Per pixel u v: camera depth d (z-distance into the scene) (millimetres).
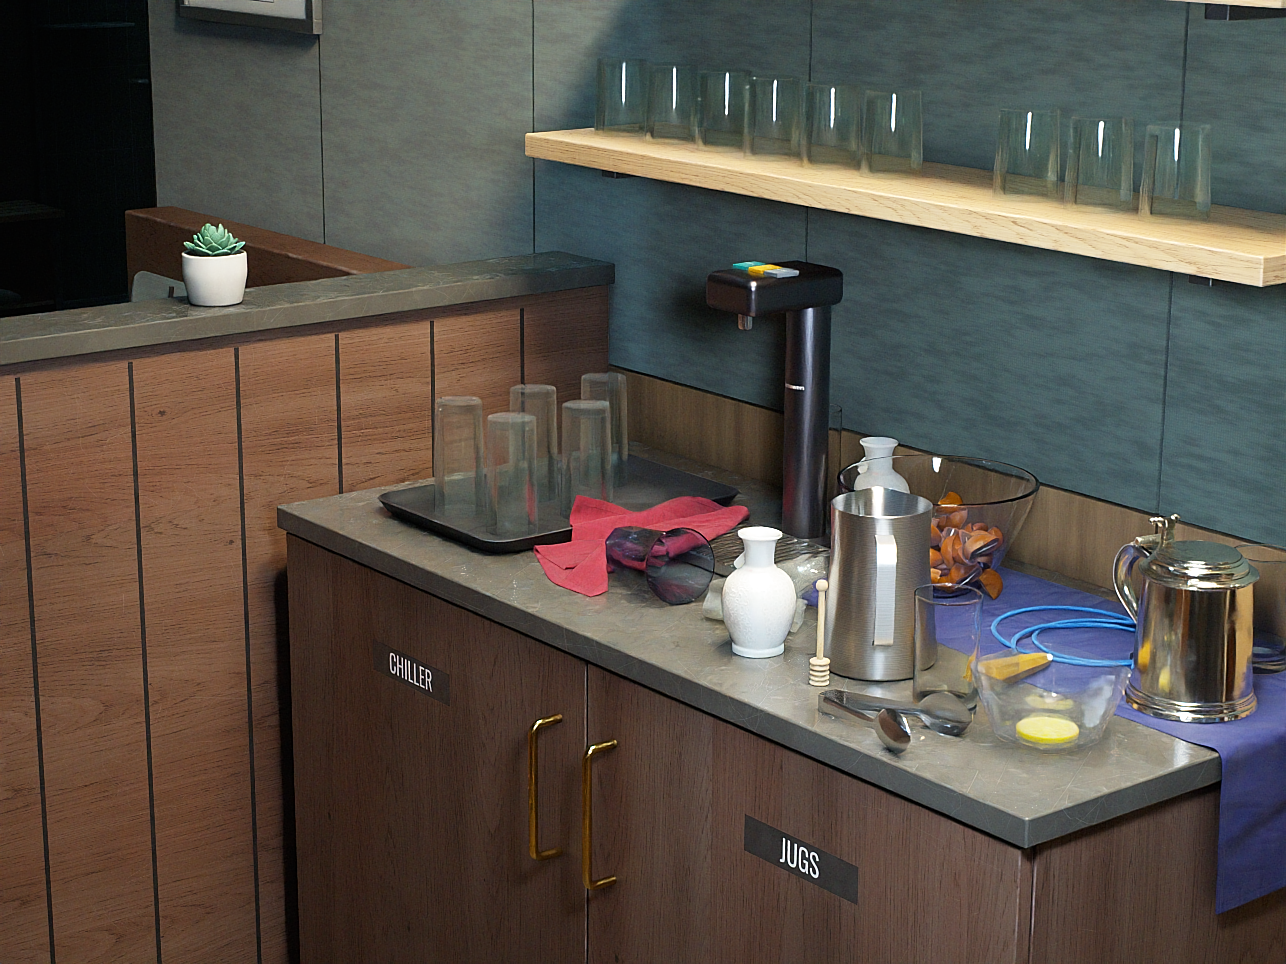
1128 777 2298
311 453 3293
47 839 3166
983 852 2262
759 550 2604
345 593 3110
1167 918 2377
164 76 4509
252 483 3247
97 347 3052
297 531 3170
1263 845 2425
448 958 3048
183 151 4496
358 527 3106
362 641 3095
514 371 3473
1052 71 2822
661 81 3381
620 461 3389
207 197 4451
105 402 3091
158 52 4513
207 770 3294
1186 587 2414
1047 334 2890
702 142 3168
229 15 4251
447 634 2934
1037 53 2835
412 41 3849
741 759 2524
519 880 2892
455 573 2916
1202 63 2652
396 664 3037
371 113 3975
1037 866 2239
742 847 2545
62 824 3176
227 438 3209
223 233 3190
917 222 2701
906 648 2548
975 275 2968
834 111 3118
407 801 3068
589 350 3548
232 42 4294
